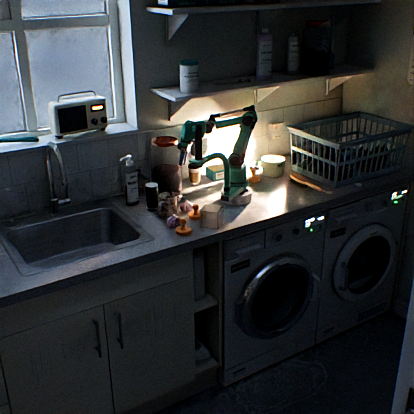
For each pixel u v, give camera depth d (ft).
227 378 8.778
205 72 8.800
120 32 8.202
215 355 8.642
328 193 8.615
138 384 7.713
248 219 7.774
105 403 7.499
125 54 8.226
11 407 6.695
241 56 9.072
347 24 10.104
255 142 9.831
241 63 9.120
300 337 9.466
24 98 7.814
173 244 7.094
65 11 7.810
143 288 7.180
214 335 8.513
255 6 7.964
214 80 8.886
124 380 7.545
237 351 8.677
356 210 9.079
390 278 10.357
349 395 8.695
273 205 8.219
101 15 8.010
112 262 6.675
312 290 8.945
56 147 7.152
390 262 9.913
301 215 8.168
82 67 8.218
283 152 10.286
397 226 9.903
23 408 6.795
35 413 6.920
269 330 8.741
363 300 10.116
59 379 6.943
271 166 9.197
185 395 8.633
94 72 8.345
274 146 10.112
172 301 7.532
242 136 7.908
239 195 8.186
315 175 9.133
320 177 9.039
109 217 8.180
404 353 3.898
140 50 8.069
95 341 7.048
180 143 8.274
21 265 6.608
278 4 8.172
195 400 8.619
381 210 9.490
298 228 8.455
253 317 8.478
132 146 8.507
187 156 9.132
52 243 7.887
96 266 6.589
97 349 7.030
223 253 7.844
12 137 7.909
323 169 8.896
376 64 9.789
